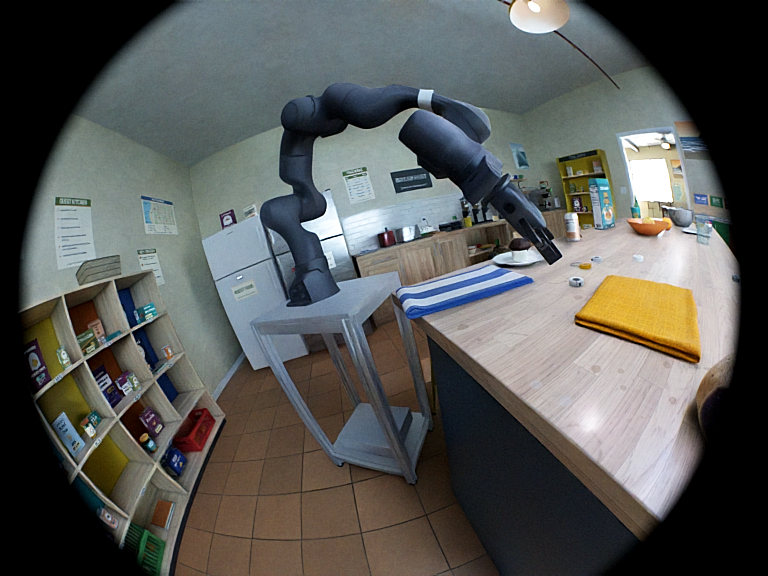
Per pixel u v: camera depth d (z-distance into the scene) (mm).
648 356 117
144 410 769
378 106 358
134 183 1038
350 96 354
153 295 1109
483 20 703
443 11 676
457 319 393
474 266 717
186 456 939
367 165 2744
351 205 2843
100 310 640
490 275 550
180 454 857
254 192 2500
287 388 796
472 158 289
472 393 301
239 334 2170
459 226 2671
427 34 1037
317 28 802
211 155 2165
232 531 511
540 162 3202
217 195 2365
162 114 871
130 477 358
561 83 1452
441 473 810
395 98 340
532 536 139
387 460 838
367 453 902
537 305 339
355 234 2936
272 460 1059
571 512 85
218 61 722
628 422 83
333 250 2199
